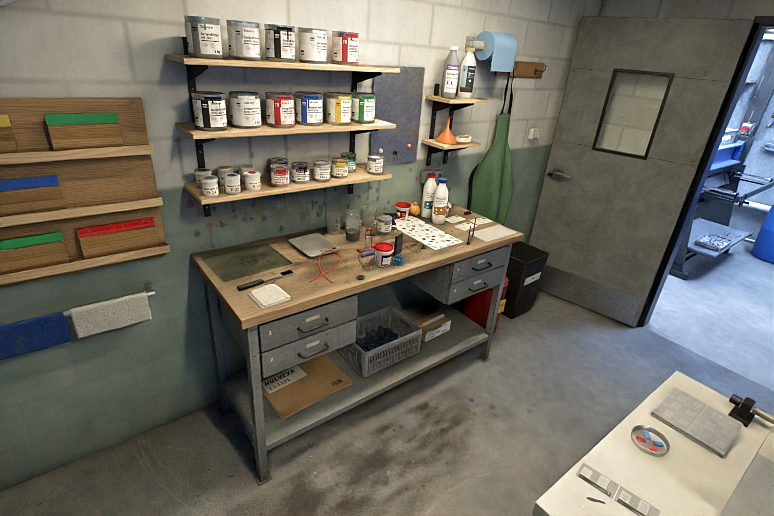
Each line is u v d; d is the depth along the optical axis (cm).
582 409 245.7
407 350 241.0
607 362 286.4
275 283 171.2
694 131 267.1
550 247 349.2
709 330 331.8
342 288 171.6
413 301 300.5
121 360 188.6
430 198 245.7
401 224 238.6
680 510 98.0
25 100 135.8
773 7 235.5
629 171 296.6
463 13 231.3
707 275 422.2
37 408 174.8
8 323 157.4
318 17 184.3
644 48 271.1
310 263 188.8
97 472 189.1
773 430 122.5
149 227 169.4
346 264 190.6
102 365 184.3
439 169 261.3
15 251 145.8
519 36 264.5
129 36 147.1
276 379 219.3
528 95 291.7
